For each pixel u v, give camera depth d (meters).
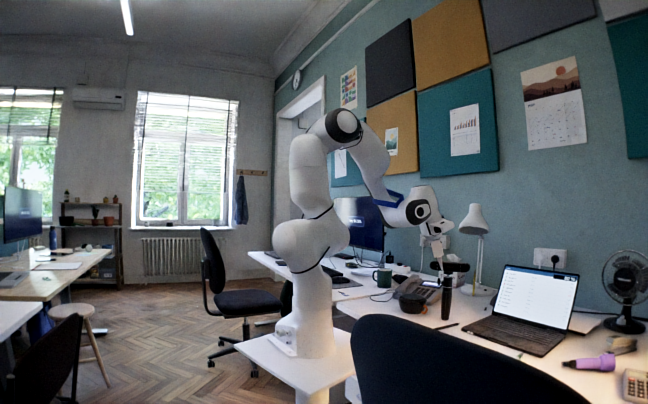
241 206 4.391
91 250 2.149
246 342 0.853
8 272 1.177
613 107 0.910
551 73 1.145
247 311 1.874
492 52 1.410
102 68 3.604
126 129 3.817
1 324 0.677
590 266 1.005
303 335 0.775
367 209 1.995
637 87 0.796
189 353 2.052
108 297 3.106
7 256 1.661
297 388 0.625
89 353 1.778
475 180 1.585
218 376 1.774
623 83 0.844
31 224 1.654
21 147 3.240
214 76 4.419
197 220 4.517
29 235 1.619
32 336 1.530
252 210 4.720
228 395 1.569
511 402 0.208
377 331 0.369
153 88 3.983
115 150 3.749
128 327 2.366
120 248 3.729
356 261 2.169
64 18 2.776
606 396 0.439
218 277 1.837
